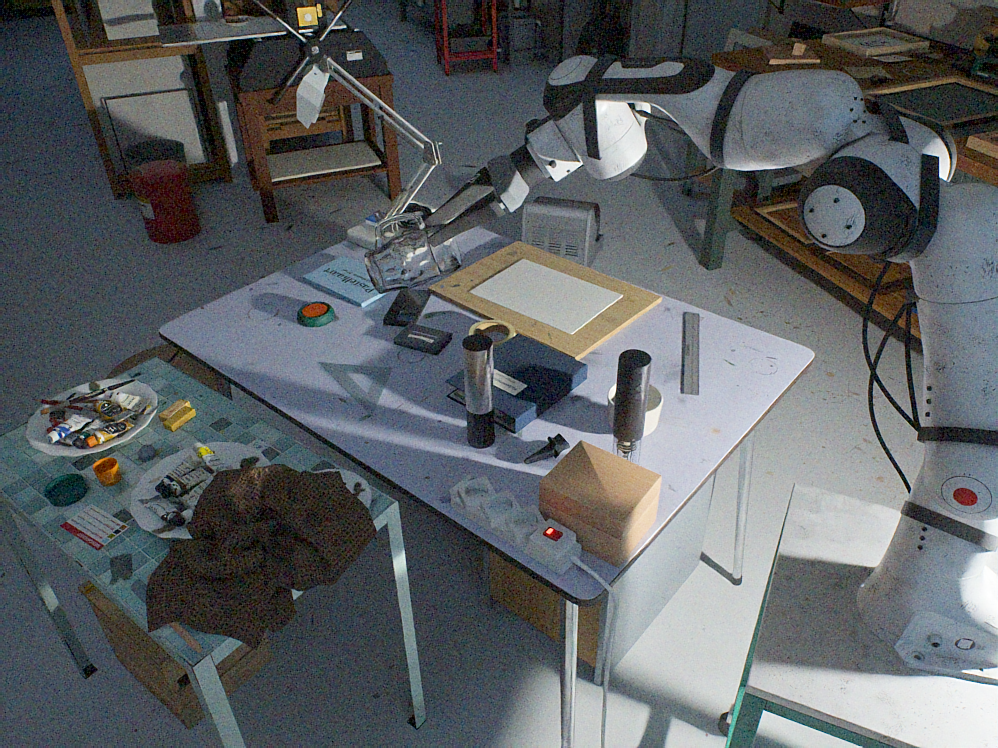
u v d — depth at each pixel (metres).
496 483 1.384
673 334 1.758
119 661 1.945
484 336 1.361
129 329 3.173
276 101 3.599
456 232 1.249
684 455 1.437
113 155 4.193
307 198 4.192
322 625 2.029
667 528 1.832
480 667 1.926
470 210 1.224
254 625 1.206
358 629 2.018
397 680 1.901
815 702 1.024
